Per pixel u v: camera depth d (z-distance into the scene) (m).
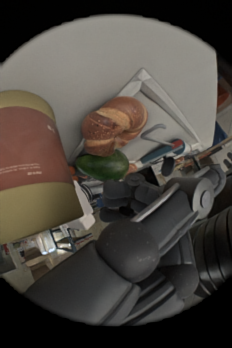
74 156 0.228
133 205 0.078
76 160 0.223
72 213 0.071
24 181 0.056
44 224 0.053
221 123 2.453
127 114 0.127
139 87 0.132
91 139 0.143
